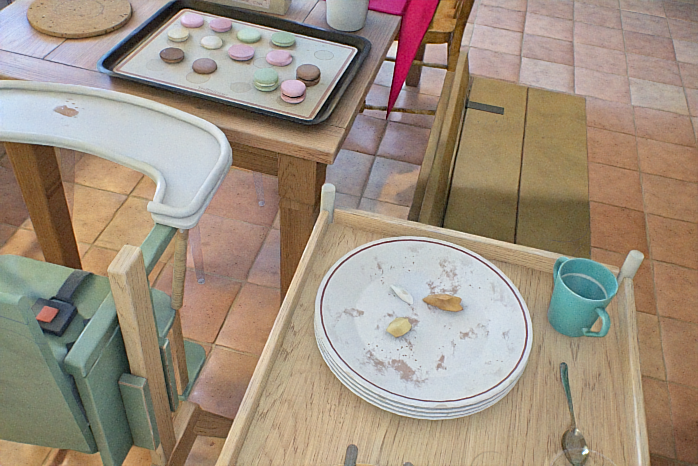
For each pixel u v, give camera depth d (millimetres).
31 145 1320
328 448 711
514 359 762
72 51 1216
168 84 1155
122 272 706
